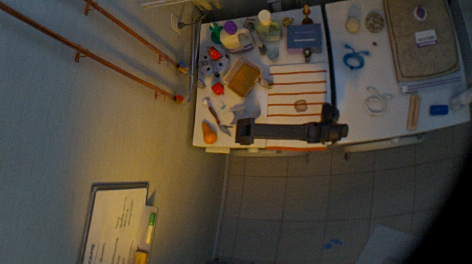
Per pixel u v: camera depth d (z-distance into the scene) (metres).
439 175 0.845
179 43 1.448
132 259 0.874
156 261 1.010
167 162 1.188
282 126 0.811
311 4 1.456
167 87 1.276
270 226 1.507
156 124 1.155
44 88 0.741
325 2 1.405
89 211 0.761
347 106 0.948
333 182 1.386
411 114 0.708
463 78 0.582
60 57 0.804
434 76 0.679
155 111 1.163
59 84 0.784
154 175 1.089
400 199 0.985
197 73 1.595
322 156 1.531
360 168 1.301
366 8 1.048
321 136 0.765
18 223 0.585
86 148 0.818
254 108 1.231
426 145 1.016
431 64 0.700
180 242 1.204
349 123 0.910
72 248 0.688
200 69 1.454
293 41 1.178
